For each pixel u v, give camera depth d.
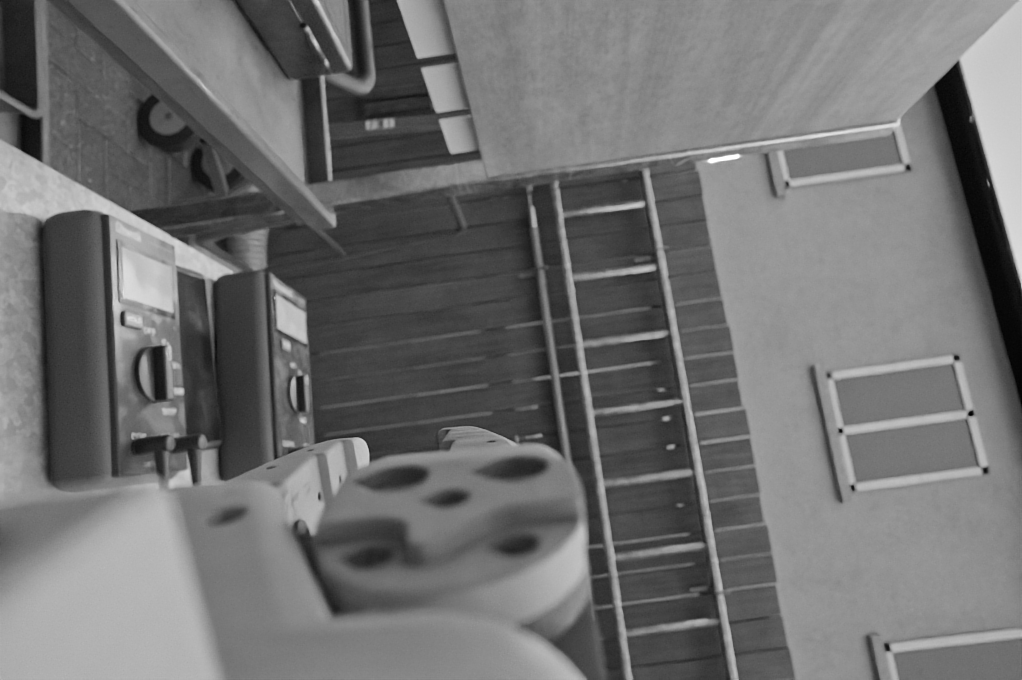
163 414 0.437
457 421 2.366
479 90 0.552
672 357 2.327
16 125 0.787
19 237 0.391
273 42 0.674
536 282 2.441
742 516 2.263
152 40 0.419
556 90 0.567
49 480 0.388
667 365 2.365
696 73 0.569
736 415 2.321
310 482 0.108
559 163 0.712
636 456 2.315
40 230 0.409
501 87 0.552
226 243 2.323
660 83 0.578
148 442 0.400
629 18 0.483
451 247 2.482
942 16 0.533
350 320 2.451
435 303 2.446
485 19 0.464
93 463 0.382
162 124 1.927
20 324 0.383
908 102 0.674
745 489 2.276
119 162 1.823
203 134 0.546
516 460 0.056
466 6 0.448
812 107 0.658
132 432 0.402
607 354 2.383
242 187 2.047
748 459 2.295
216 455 0.584
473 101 0.568
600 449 2.324
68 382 0.388
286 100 0.724
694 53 0.539
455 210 2.014
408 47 2.638
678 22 0.495
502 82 0.545
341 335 2.443
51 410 0.387
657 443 2.318
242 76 0.611
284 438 0.601
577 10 0.467
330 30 0.671
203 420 0.545
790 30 0.524
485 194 2.512
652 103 0.610
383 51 2.640
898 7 0.513
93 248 0.402
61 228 0.402
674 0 0.470
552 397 2.365
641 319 2.399
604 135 0.661
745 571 2.229
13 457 0.365
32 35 0.781
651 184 2.487
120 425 0.392
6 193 0.387
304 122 0.778
